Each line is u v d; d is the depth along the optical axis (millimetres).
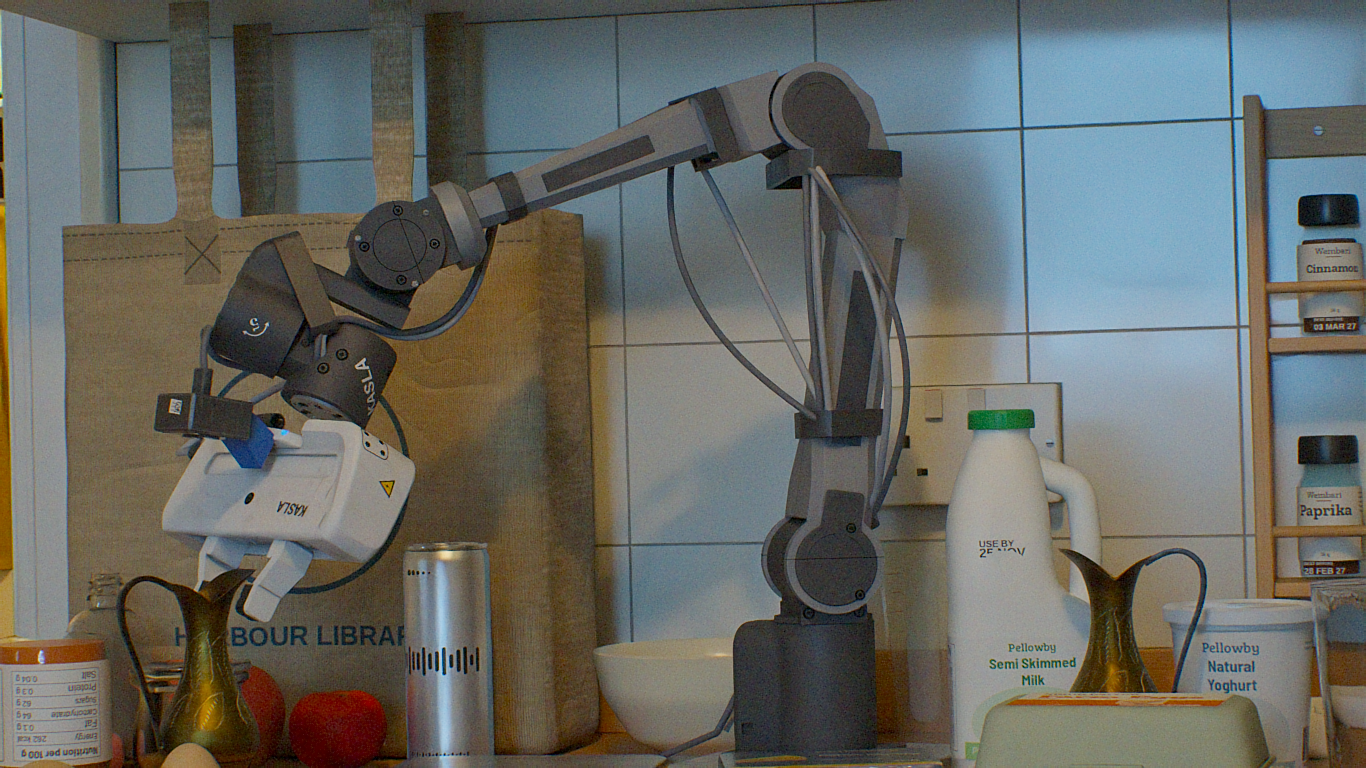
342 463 1730
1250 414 2126
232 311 1797
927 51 2181
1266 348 2058
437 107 2199
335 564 2088
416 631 1961
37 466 2323
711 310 2215
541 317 2050
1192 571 2134
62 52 2322
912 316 2181
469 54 2259
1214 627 1781
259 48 2232
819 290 1840
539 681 2041
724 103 1846
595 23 2237
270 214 2227
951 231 2176
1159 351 2141
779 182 1883
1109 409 2149
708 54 2217
